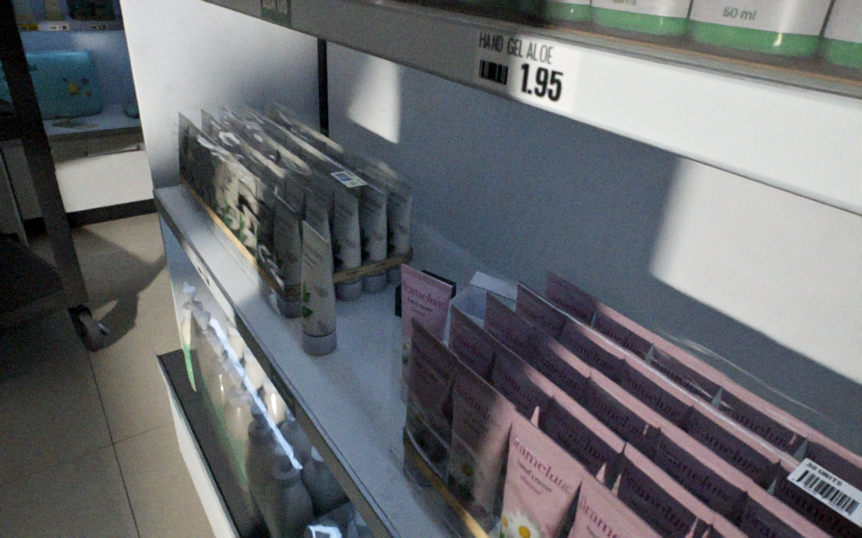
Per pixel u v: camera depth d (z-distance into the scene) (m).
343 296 0.681
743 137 0.175
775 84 0.165
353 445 0.487
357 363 0.584
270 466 0.742
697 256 0.526
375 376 0.568
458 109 0.764
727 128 0.179
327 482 0.712
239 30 0.955
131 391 1.493
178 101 0.944
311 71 1.059
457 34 0.274
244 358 0.890
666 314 0.569
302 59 1.040
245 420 0.800
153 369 1.575
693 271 0.533
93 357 1.603
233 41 0.957
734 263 0.499
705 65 0.186
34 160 1.367
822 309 0.448
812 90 0.158
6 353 1.596
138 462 1.292
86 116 2.313
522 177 0.693
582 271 0.648
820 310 0.449
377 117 0.941
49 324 1.725
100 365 1.575
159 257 2.128
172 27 0.895
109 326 1.735
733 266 0.500
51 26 2.065
